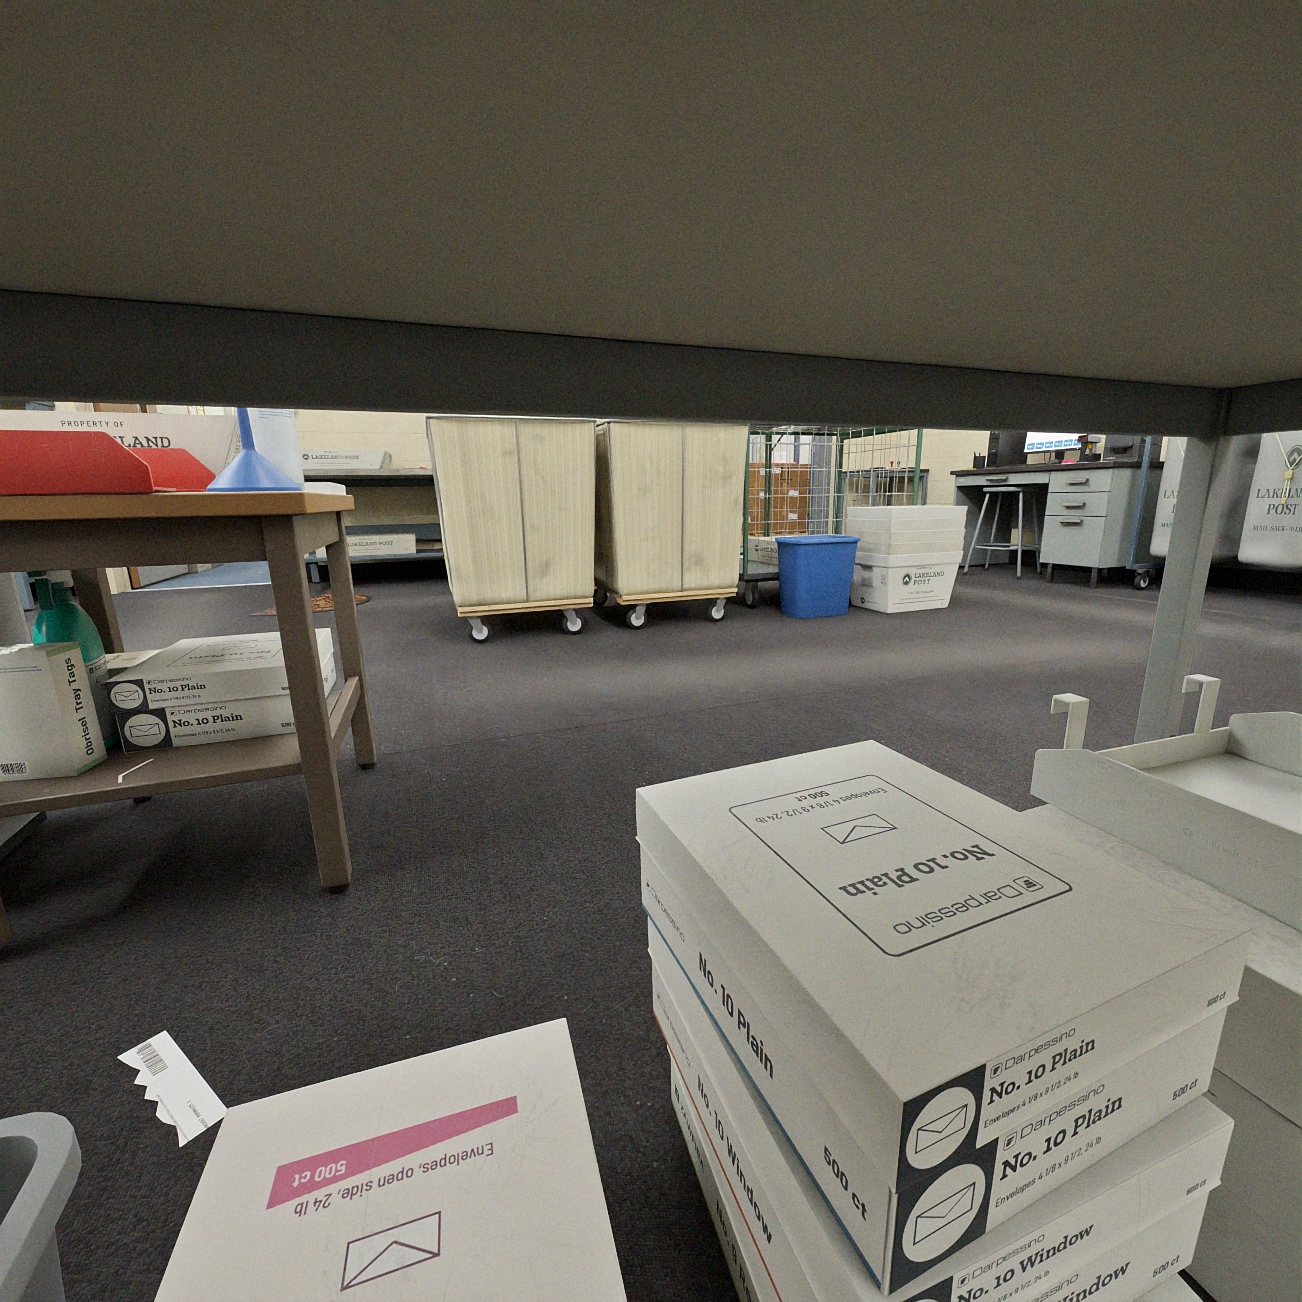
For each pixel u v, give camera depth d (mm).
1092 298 420
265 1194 386
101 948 839
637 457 2571
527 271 351
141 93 194
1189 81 197
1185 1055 351
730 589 2875
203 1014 727
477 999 742
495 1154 407
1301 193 274
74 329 378
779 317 451
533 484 2459
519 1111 436
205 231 292
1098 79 196
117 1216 522
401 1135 420
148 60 180
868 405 608
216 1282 343
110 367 388
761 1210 383
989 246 327
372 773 1367
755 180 254
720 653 2357
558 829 1121
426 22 167
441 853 1051
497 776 1341
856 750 599
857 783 530
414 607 3512
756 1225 393
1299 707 1670
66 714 847
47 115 204
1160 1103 352
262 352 416
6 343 368
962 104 207
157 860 1046
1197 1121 358
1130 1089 333
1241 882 472
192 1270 348
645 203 273
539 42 176
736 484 2744
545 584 2590
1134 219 298
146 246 308
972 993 306
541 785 1295
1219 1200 445
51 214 273
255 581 4840
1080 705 638
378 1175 395
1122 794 554
